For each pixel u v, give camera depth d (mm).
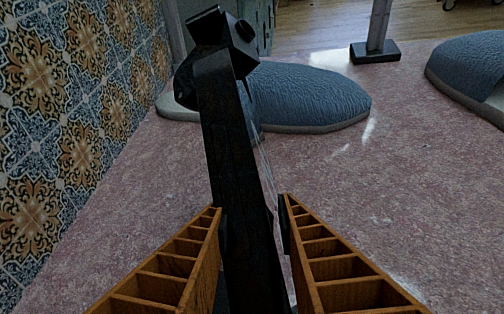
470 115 313
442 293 191
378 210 247
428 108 336
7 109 236
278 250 104
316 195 272
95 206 320
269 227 104
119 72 386
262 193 110
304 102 326
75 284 250
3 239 234
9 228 239
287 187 287
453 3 2423
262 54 1732
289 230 97
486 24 2153
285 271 105
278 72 345
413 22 2436
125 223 292
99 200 326
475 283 191
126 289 69
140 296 74
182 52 549
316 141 330
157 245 264
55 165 284
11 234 241
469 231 218
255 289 98
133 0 416
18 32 244
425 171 268
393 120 332
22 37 248
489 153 270
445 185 253
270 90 338
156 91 490
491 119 298
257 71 352
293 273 91
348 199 262
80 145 317
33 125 260
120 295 63
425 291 194
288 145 335
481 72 302
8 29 235
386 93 375
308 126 335
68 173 301
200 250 81
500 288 186
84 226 300
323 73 346
